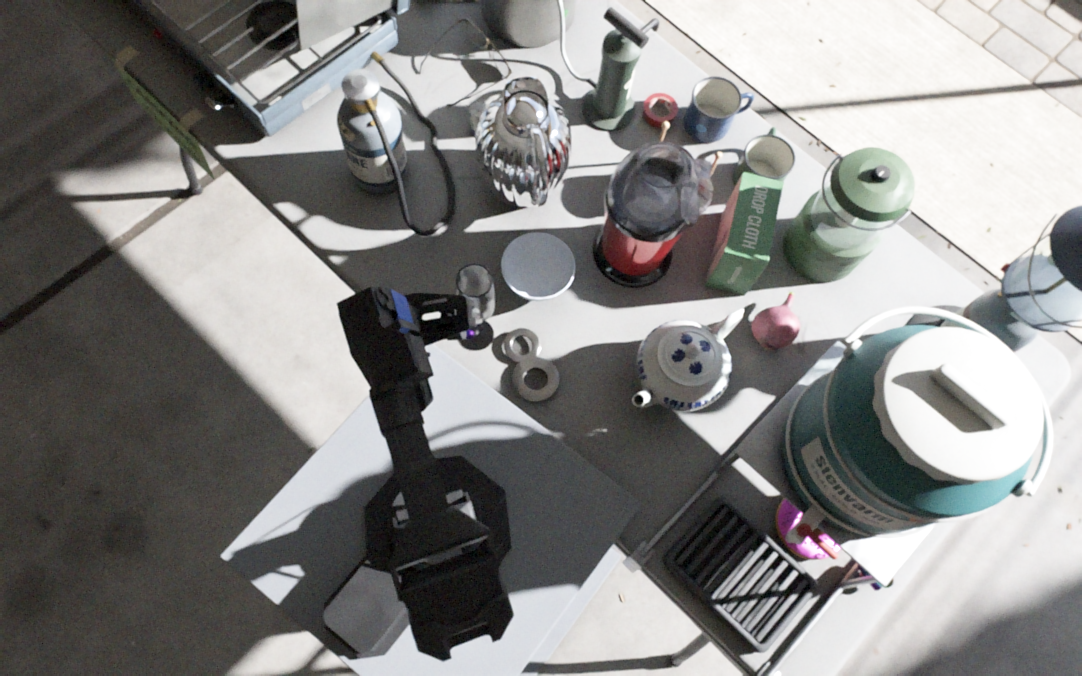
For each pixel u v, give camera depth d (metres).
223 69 1.461
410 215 1.480
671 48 1.640
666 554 1.290
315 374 2.135
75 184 2.273
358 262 1.442
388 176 1.441
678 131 1.576
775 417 1.237
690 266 1.481
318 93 1.509
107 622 1.908
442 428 1.315
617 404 1.385
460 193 1.502
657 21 1.454
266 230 2.263
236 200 2.288
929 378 0.964
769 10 2.628
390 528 1.177
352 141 1.347
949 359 0.973
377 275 1.436
